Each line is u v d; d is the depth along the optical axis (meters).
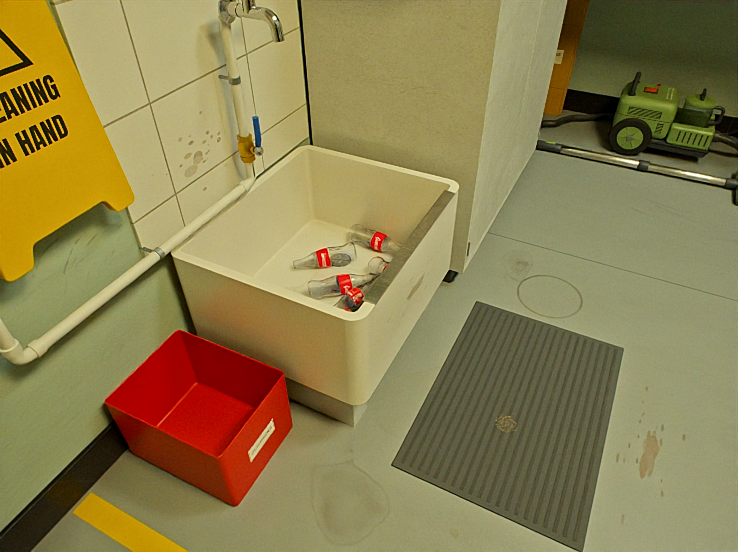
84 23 0.854
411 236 1.188
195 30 1.062
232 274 1.101
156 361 1.223
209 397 1.352
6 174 0.764
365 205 1.534
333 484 1.180
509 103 1.491
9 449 0.974
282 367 1.214
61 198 0.849
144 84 0.991
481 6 1.146
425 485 1.177
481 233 1.689
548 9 1.591
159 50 0.998
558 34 1.880
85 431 1.128
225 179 1.279
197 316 1.254
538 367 1.417
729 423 1.290
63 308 0.989
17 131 0.762
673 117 2.156
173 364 1.283
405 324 1.274
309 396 1.297
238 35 1.174
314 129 1.548
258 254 1.453
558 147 2.272
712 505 1.139
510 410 1.316
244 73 1.228
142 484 1.183
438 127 1.362
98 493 1.168
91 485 1.175
